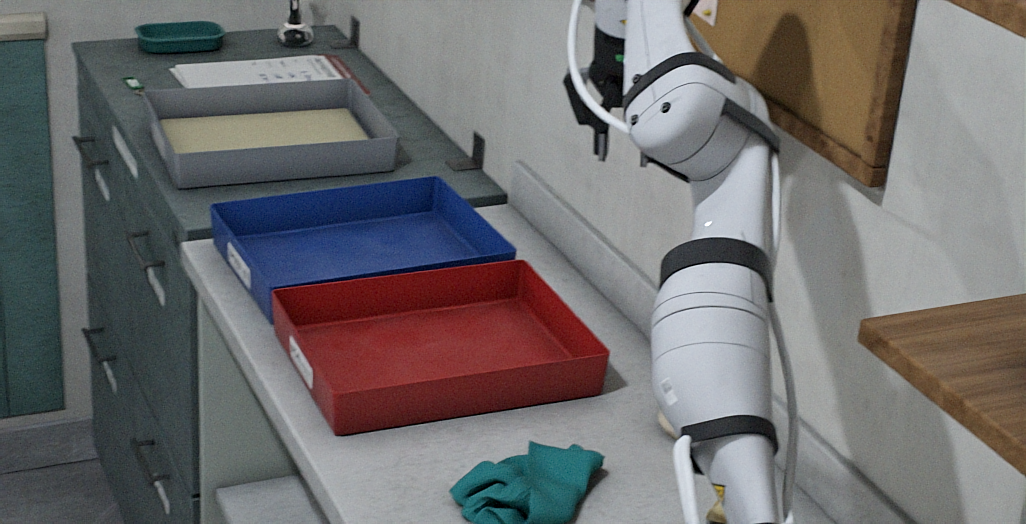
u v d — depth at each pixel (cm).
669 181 214.5
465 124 275.1
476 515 182.1
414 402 197.2
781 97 186.1
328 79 301.2
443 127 284.3
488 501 181.9
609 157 229.1
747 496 124.0
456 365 211.5
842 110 175.9
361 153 262.7
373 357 212.0
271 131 274.2
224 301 223.9
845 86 174.9
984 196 159.1
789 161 188.7
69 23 314.0
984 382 132.9
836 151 176.3
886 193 173.0
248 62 306.4
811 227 186.2
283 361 210.6
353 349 213.6
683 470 123.1
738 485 124.9
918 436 172.9
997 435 127.0
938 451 170.2
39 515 334.1
